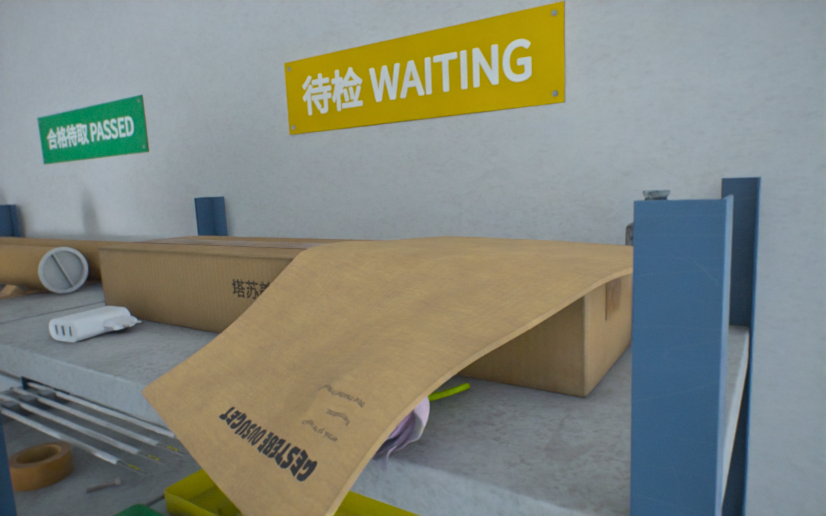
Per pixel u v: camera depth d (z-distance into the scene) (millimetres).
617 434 369
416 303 420
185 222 1159
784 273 591
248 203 1042
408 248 544
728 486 638
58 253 996
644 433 258
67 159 1383
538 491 307
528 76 708
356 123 870
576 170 696
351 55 856
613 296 482
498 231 767
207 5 1024
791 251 584
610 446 353
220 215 1068
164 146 1160
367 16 834
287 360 453
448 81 772
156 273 726
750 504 643
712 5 591
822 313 578
